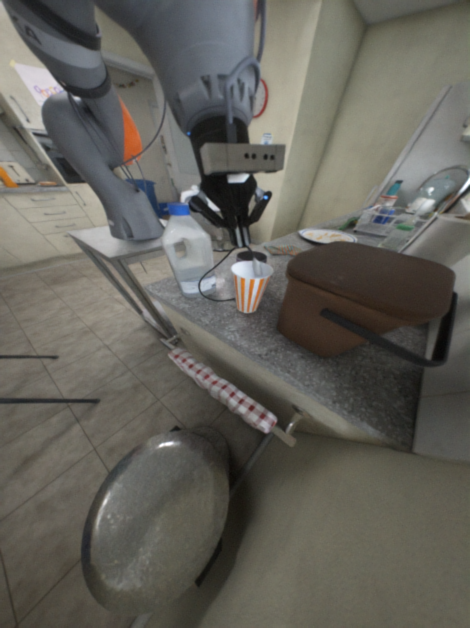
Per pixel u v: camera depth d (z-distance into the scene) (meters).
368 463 0.255
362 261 0.225
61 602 0.519
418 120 1.699
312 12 1.220
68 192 1.705
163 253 0.718
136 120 3.051
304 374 0.278
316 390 0.259
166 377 1.070
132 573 0.294
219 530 0.343
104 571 0.294
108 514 0.341
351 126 1.971
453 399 0.212
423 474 0.186
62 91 1.350
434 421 0.211
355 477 0.256
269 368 0.304
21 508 0.651
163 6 0.139
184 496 0.362
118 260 0.617
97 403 0.939
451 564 0.128
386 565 0.157
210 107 0.179
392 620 0.132
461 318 0.310
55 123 0.446
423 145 1.416
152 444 0.434
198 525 0.336
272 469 0.527
